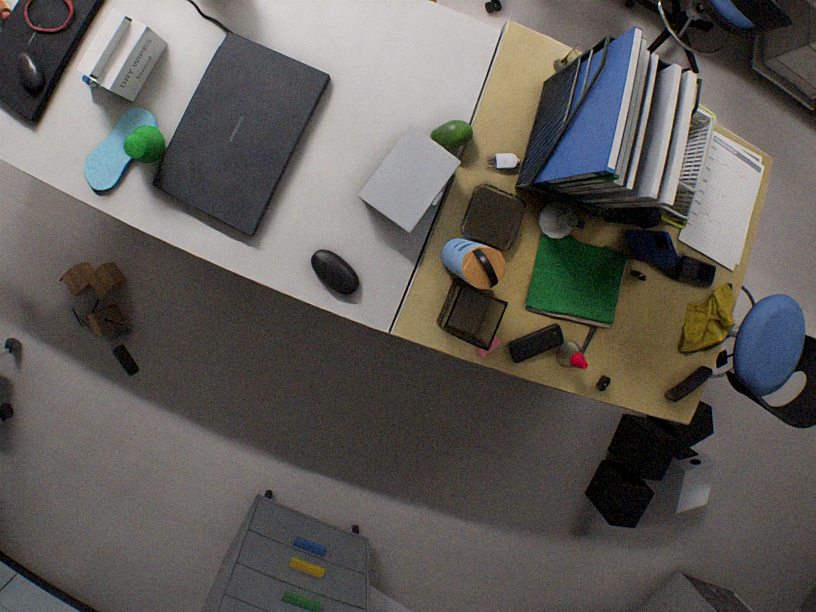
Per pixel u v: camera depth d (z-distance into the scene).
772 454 1.783
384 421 1.813
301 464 1.800
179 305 1.841
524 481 1.793
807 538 1.728
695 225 0.956
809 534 1.730
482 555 1.768
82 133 0.977
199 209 0.938
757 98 1.901
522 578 1.756
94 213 1.863
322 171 0.972
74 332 1.830
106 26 0.879
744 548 1.741
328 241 0.963
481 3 1.919
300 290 0.957
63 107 0.980
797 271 1.847
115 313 1.790
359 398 1.819
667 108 0.650
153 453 1.798
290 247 0.962
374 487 1.793
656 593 1.721
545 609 1.740
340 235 0.964
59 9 0.966
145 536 1.768
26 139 0.976
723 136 0.970
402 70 0.985
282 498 1.788
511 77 0.980
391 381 1.824
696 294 0.951
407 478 1.796
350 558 1.483
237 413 1.813
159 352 1.828
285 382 1.823
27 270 1.846
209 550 1.767
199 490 1.788
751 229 0.960
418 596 1.752
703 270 0.938
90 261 1.850
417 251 0.962
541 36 0.986
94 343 1.828
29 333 1.828
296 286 0.957
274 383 1.822
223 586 1.099
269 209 0.967
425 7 0.994
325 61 0.986
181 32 0.990
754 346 1.242
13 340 1.786
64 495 1.776
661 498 1.623
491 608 1.744
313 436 1.808
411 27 0.991
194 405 1.814
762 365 1.236
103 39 0.878
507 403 1.817
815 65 1.568
